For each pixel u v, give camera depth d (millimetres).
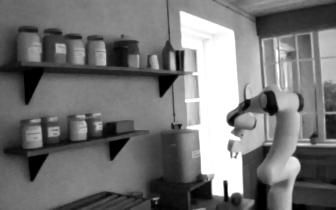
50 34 1311
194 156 1801
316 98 3449
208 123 3349
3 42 1212
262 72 3828
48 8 1394
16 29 1261
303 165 3507
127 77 1824
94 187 1580
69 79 1483
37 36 1191
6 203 1190
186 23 2752
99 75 1644
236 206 1761
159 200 1832
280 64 3691
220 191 3337
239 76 3231
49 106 1386
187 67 3205
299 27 3463
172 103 2194
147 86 1973
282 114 1337
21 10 1280
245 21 3469
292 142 1327
